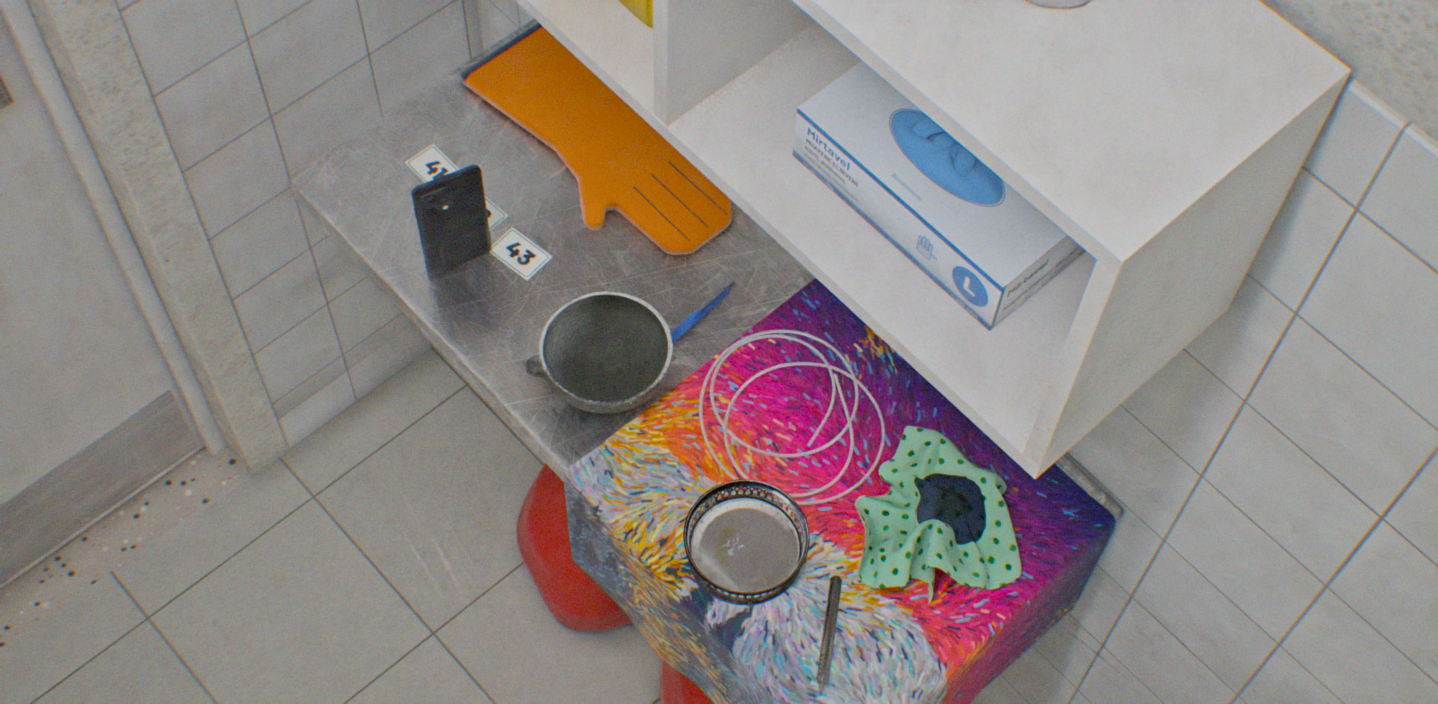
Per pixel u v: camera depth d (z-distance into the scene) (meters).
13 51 2.023
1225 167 1.216
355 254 2.018
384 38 2.335
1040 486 1.891
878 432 1.916
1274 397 1.570
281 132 2.316
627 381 1.910
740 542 1.838
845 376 1.948
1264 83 1.254
